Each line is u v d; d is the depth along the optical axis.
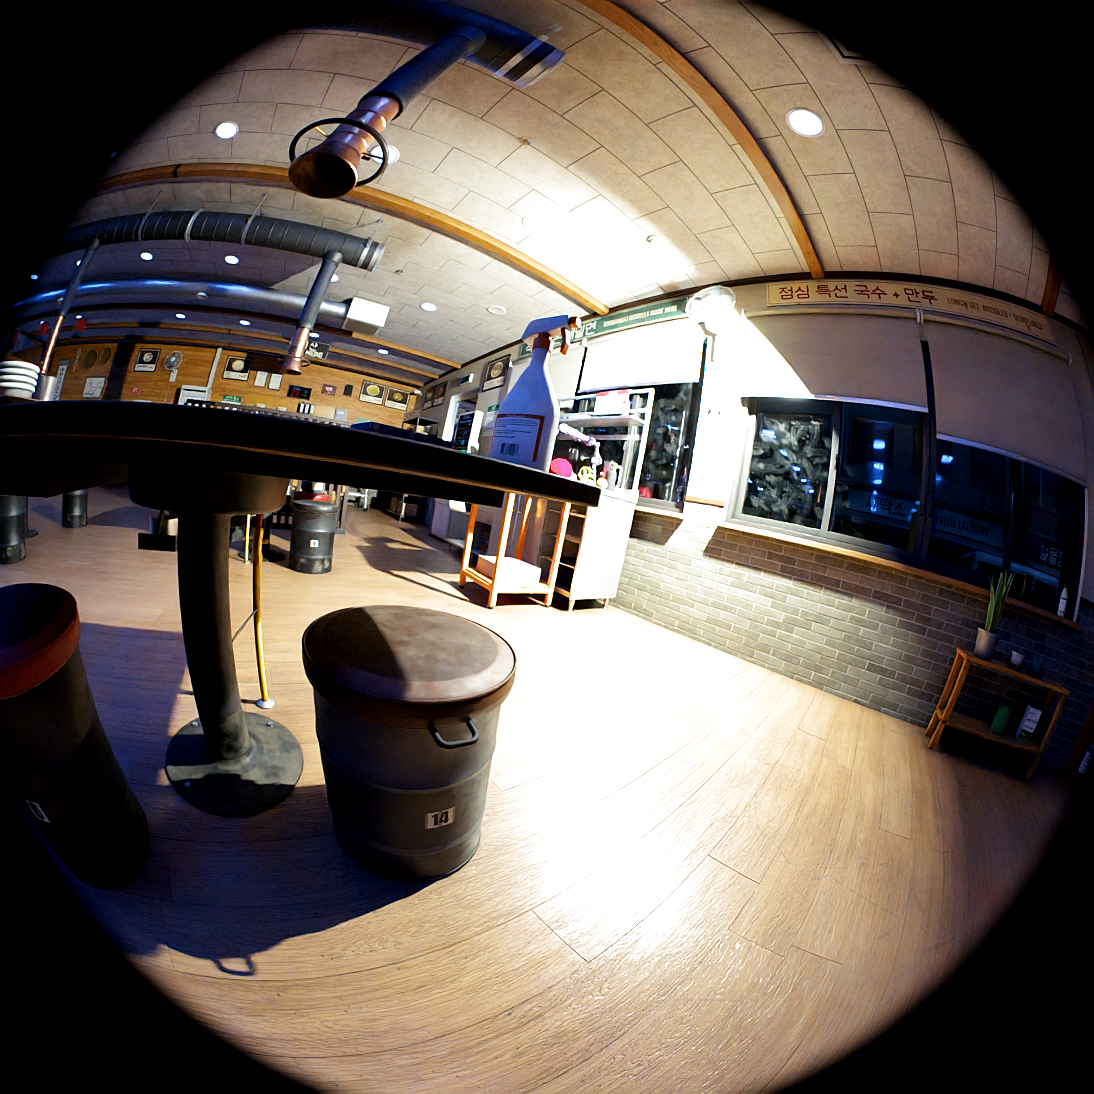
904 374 1.197
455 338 4.261
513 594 2.632
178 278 1.609
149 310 1.997
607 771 0.891
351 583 2.049
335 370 5.735
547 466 0.538
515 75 0.469
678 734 1.123
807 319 1.633
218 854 0.290
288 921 0.248
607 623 2.346
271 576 1.765
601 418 2.627
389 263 2.448
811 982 0.162
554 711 1.179
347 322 3.213
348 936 0.275
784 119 0.482
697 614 2.288
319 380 5.590
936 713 0.961
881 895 0.297
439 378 6.054
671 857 0.581
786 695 1.515
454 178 1.409
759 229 1.376
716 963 0.287
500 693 0.463
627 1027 0.177
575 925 0.403
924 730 1.033
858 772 0.829
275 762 0.581
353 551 2.887
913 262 0.861
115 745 0.309
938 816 0.456
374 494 6.916
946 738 0.904
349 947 0.254
